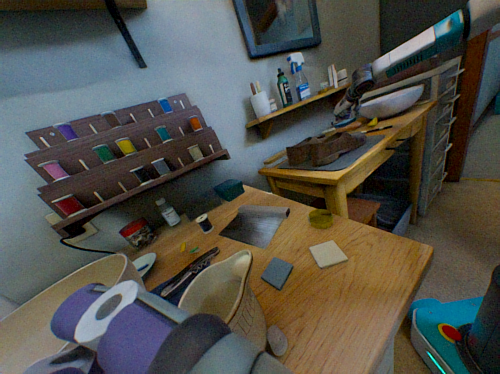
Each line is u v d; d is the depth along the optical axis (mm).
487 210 870
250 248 287
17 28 351
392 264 176
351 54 966
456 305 459
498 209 853
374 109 686
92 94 429
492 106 2021
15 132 374
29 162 336
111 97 449
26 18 355
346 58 948
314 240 248
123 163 376
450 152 1078
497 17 330
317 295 176
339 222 263
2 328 165
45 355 178
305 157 583
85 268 210
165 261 353
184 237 424
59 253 449
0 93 355
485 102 1772
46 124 396
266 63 681
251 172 738
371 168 526
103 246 499
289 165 610
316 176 438
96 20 409
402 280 159
